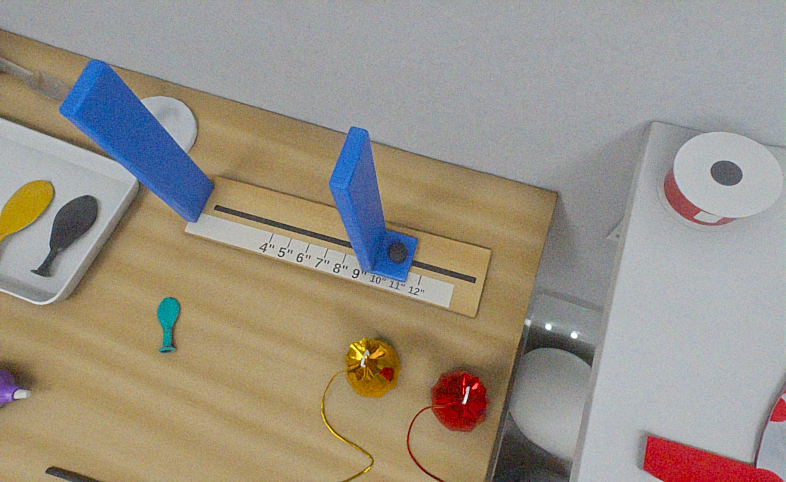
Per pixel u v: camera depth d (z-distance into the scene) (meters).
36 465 0.576
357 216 0.454
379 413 0.573
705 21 0.381
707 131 0.478
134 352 0.613
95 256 0.651
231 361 0.602
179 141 0.703
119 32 0.681
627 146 0.534
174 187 0.588
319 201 0.672
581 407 1.087
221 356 0.605
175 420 0.583
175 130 0.708
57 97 0.751
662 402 0.395
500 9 0.428
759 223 0.442
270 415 0.579
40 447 0.582
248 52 0.615
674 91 0.447
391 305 0.616
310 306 0.621
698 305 0.420
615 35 0.414
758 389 0.396
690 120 0.472
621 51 0.426
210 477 0.560
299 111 0.702
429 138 0.648
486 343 0.594
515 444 1.291
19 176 0.703
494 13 0.434
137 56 0.723
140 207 0.681
